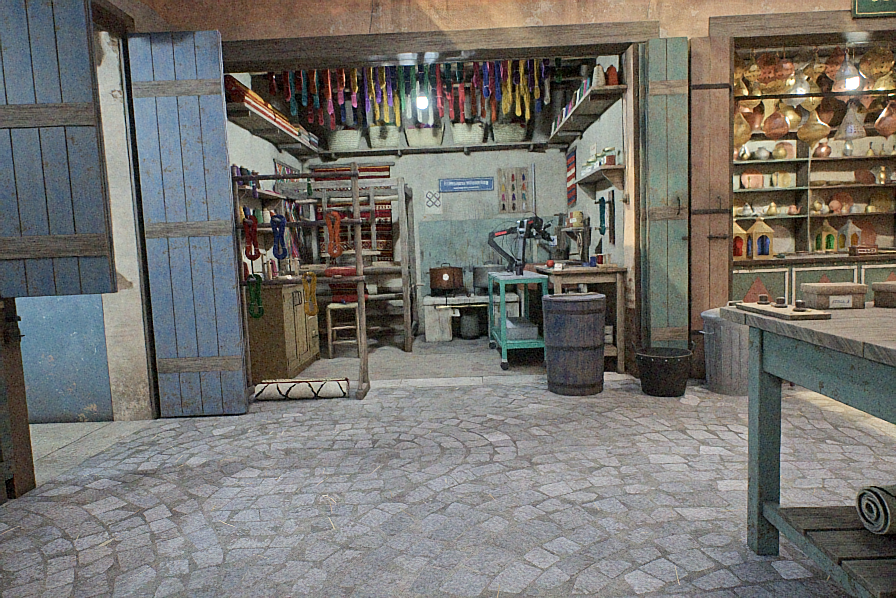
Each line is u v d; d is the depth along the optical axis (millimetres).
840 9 3940
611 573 1764
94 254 2403
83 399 3629
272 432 3289
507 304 6110
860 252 4262
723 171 3960
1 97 2336
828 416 3171
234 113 4304
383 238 6596
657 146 3933
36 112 2343
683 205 3963
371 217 5915
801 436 2881
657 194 3964
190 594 1743
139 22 3652
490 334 5590
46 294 2414
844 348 1263
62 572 1893
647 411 3398
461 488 2426
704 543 1919
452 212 6593
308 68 4253
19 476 2515
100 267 2411
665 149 3933
